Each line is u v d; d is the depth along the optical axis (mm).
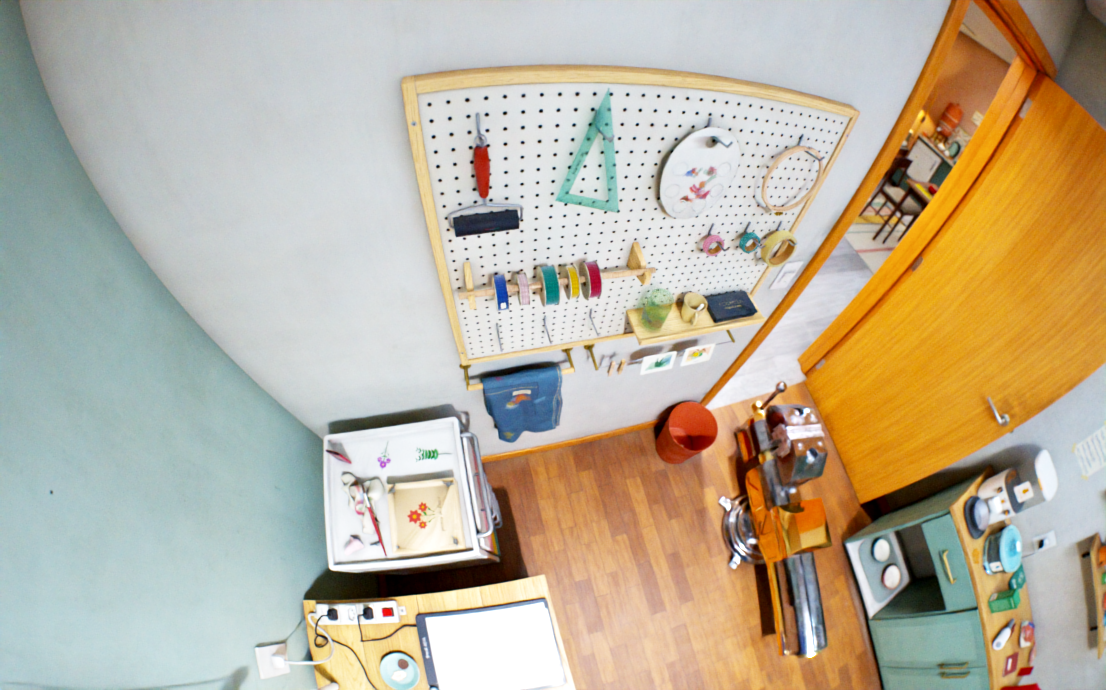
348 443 1000
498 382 1003
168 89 291
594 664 1272
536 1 383
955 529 889
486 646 753
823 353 1977
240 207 486
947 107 2844
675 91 507
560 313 909
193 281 554
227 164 422
